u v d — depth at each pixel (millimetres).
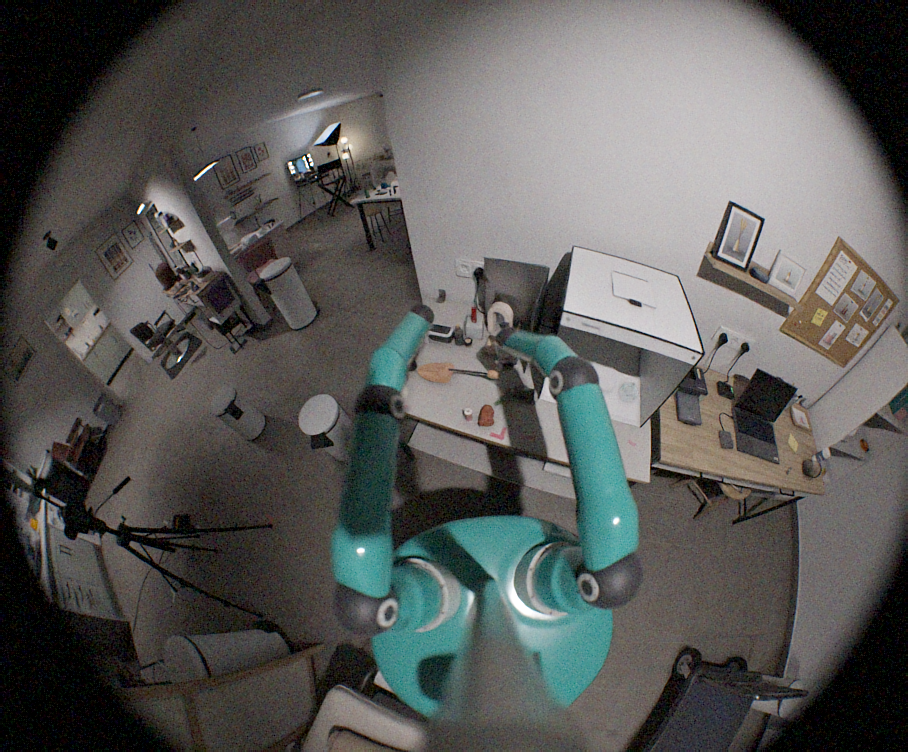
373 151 5185
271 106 2060
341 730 307
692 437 784
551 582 355
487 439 861
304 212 4972
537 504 1392
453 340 1133
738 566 891
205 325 2686
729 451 720
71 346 1520
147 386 2241
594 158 605
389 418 425
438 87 558
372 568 306
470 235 1000
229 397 1450
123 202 1301
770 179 335
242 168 3080
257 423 1704
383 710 397
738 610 713
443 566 470
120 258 1605
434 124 671
